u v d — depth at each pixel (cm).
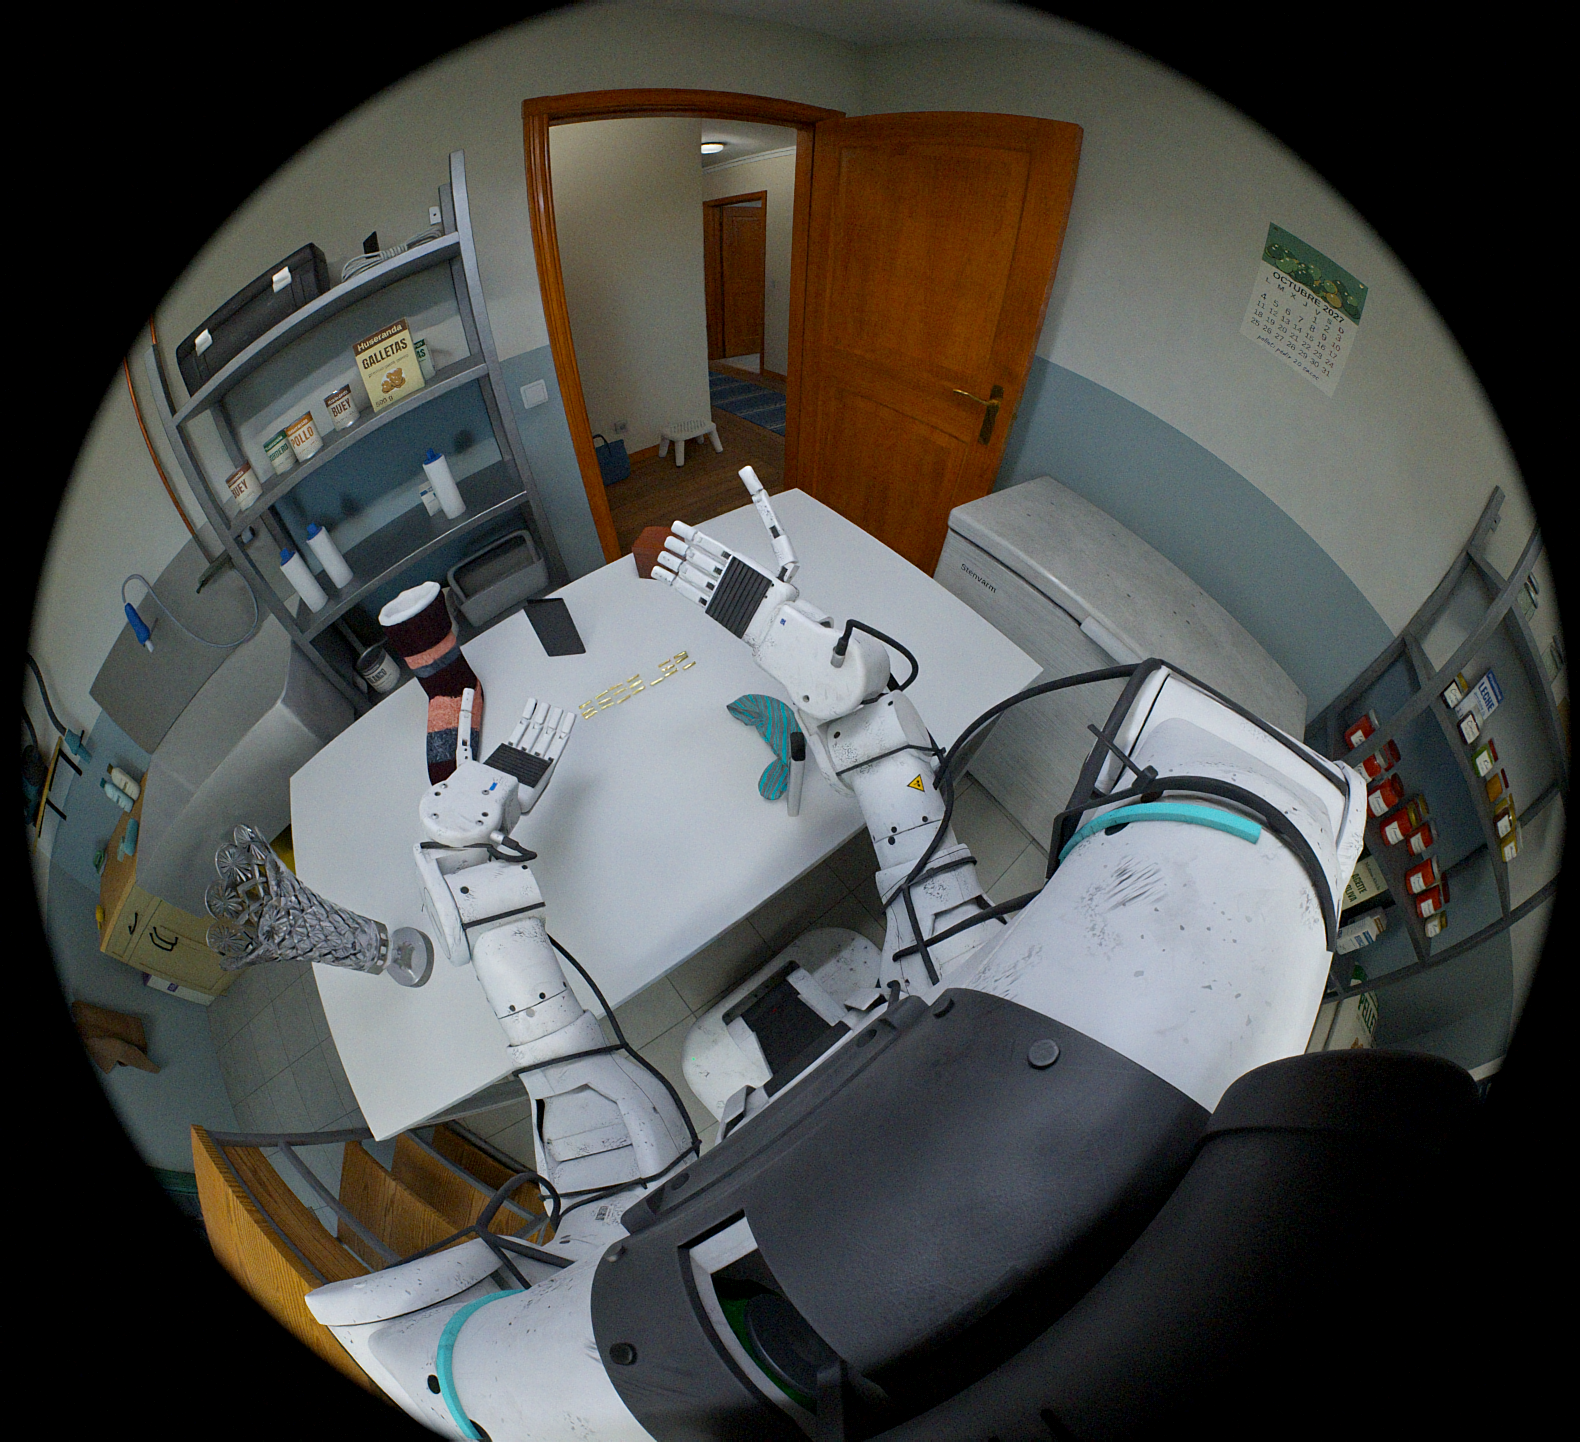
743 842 66.5
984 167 49.7
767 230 252.7
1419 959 35.0
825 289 119.2
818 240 103.2
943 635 89.6
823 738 45.1
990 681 84.1
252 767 62.6
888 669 46.9
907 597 94.9
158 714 49.9
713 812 68.7
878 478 166.5
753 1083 79.2
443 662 62.5
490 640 85.8
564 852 64.1
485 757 71.5
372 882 57.6
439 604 58.3
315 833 60.3
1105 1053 5.6
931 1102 6.6
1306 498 60.5
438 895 28.8
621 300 179.2
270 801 71.1
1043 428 119.4
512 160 34.7
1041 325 82.1
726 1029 85.0
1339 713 75.0
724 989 122.0
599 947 57.4
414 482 96.8
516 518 132.5
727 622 49.2
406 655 57.2
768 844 66.6
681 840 66.2
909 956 35.6
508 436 84.7
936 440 134.9
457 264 53.4
